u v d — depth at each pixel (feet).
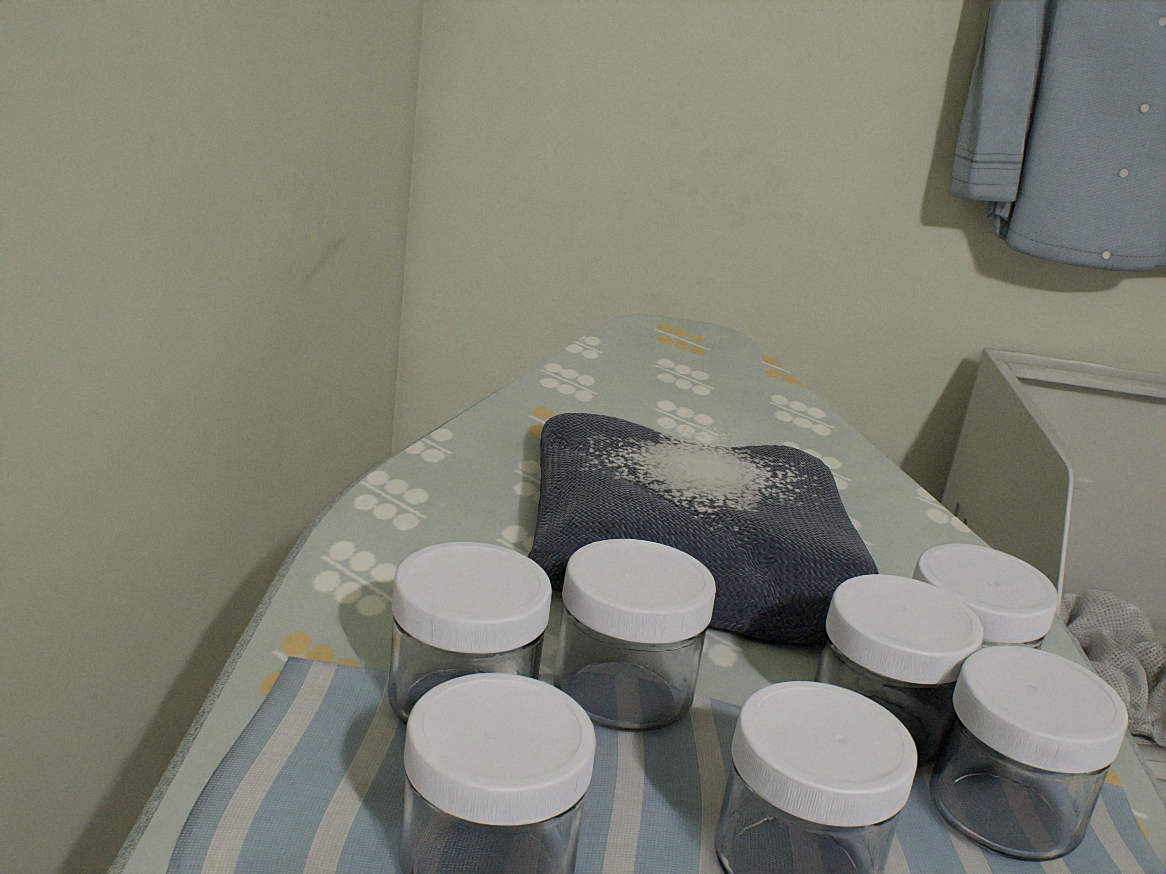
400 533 1.856
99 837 1.830
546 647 1.628
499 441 2.205
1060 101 3.329
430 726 1.166
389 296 3.665
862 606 1.478
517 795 1.099
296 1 2.246
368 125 3.025
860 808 1.164
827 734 1.238
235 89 1.975
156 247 1.731
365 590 1.698
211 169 1.916
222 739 1.376
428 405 4.046
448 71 3.608
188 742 1.373
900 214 3.698
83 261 1.496
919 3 3.452
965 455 3.763
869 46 3.508
